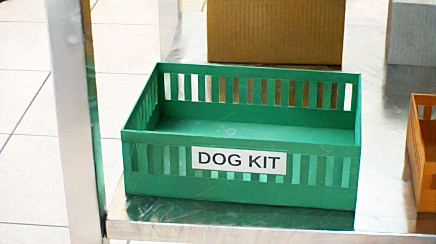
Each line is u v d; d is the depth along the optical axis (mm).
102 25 2163
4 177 1511
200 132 1157
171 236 980
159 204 1007
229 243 977
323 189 982
